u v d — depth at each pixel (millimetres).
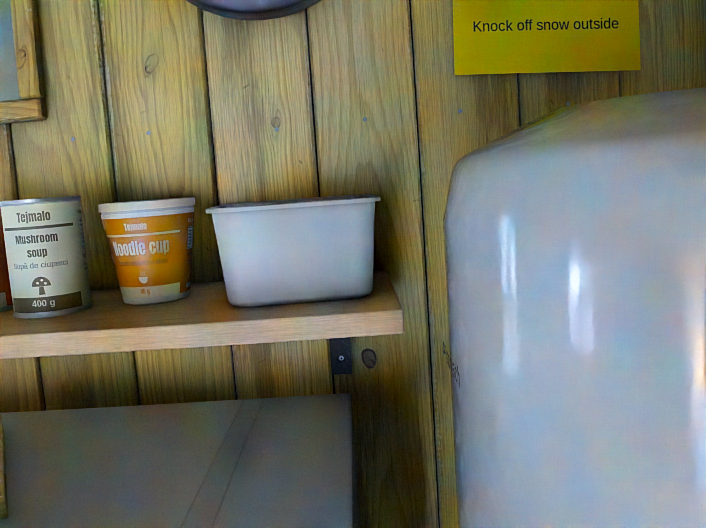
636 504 339
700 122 325
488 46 738
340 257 581
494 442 414
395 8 739
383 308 543
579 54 736
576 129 372
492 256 394
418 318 780
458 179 447
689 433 321
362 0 738
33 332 541
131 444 619
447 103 751
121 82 748
